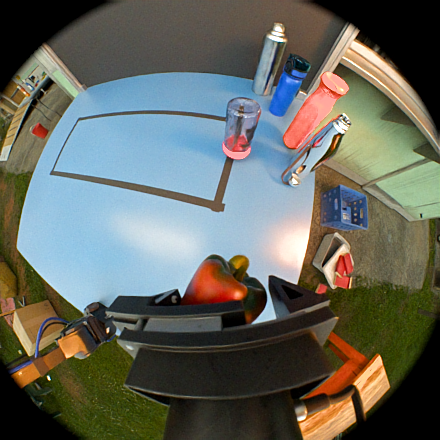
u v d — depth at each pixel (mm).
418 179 477
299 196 364
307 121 247
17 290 1152
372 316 954
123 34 223
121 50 296
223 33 238
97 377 1009
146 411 928
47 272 374
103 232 377
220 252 359
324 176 1143
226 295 88
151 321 59
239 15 164
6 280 960
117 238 373
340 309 1009
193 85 422
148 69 420
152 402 958
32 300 1133
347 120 154
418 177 465
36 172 432
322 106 190
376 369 267
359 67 180
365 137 605
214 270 100
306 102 212
